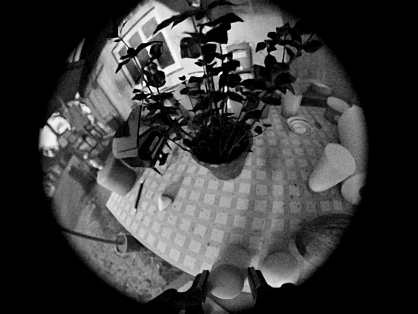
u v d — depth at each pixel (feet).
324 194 0.431
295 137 0.827
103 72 5.250
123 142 0.819
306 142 0.744
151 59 0.386
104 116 10.348
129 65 4.815
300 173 0.612
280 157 0.767
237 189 0.733
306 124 0.820
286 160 0.728
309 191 0.485
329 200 0.387
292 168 0.665
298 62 2.677
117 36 0.187
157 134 1.024
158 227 0.691
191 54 0.207
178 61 4.347
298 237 0.323
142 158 0.822
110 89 6.681
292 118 0.913
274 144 0.871
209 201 0.740
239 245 0.475
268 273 0.231
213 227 0.602
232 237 0.522
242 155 0.525
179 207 0.773
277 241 0.408
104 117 10.144
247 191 0.696
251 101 0.363
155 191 0.950
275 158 0.780
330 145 0.322
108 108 8.529
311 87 2.546
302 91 2.614
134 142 0.752
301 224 0.405
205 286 0.176
